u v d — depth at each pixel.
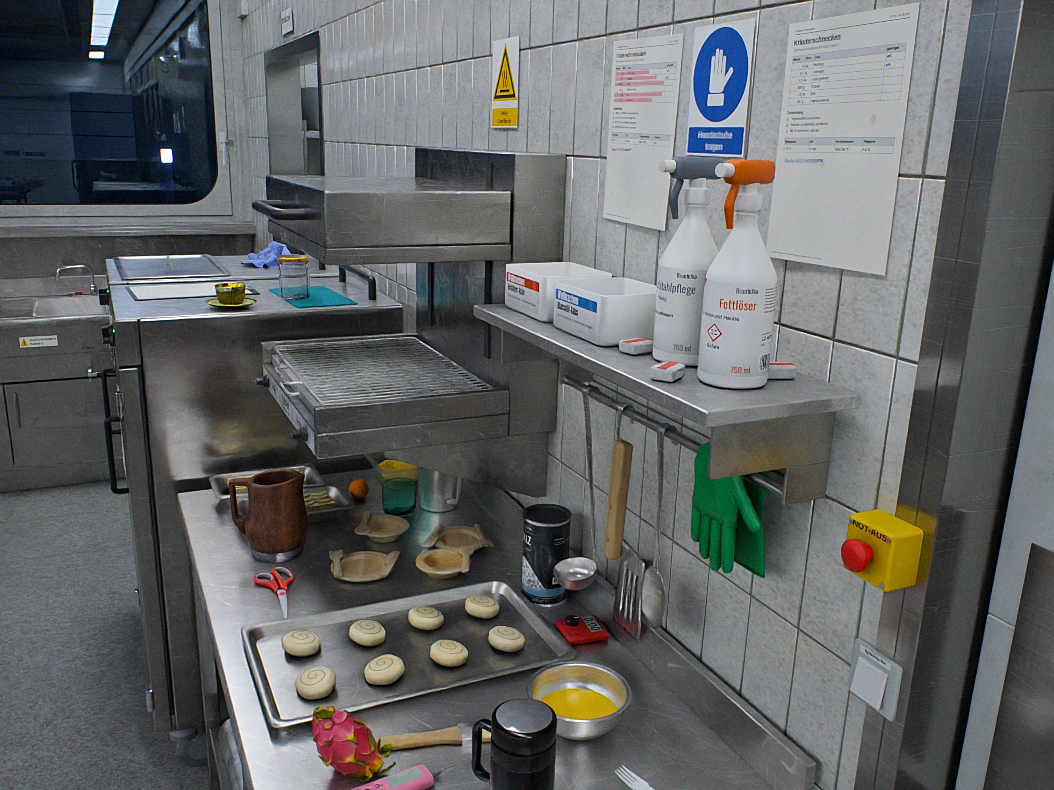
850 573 1.165
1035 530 1.030
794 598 1.268
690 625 1.511
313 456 2.485
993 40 0.907
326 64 3.375
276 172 4.571
